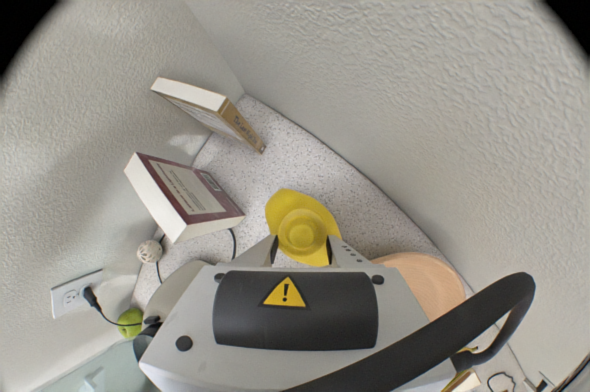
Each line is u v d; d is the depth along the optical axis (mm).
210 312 71
